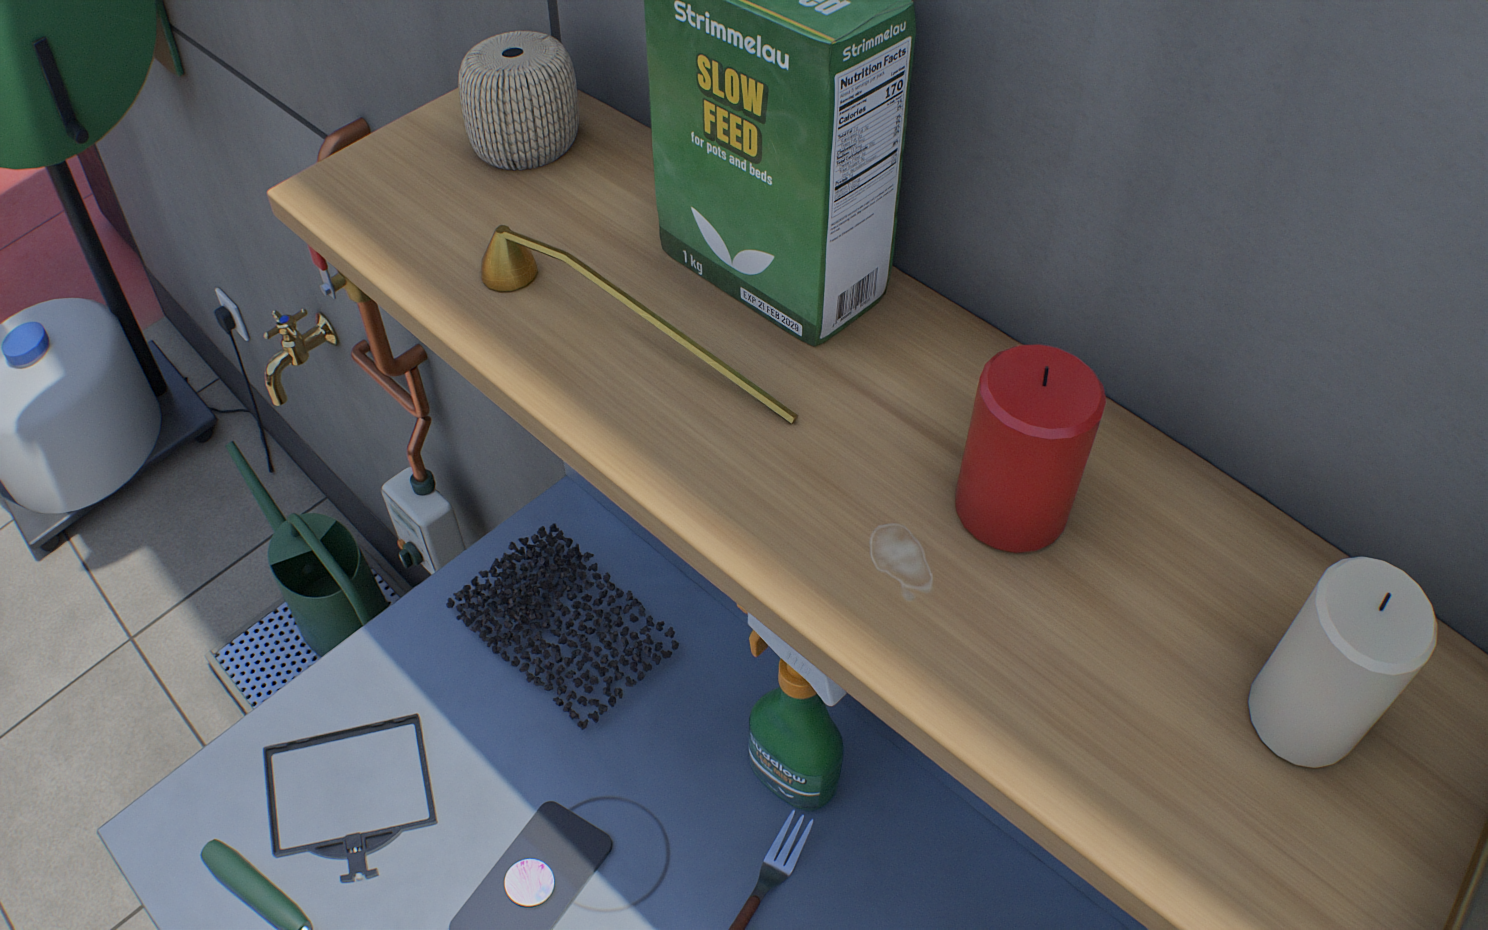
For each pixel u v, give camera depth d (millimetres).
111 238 2891
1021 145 547
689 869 911
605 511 1150
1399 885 418
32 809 1826
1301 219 452
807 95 509
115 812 1834
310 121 1219
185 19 1359
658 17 551
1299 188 445
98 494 2193
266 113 1315
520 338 631
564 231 691
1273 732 455
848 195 556
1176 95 465
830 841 926
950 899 890
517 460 1325
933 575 527
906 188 624
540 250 625
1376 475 493
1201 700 481
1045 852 893
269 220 1545
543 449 1245
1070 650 500
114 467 2192
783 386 605
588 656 1043
